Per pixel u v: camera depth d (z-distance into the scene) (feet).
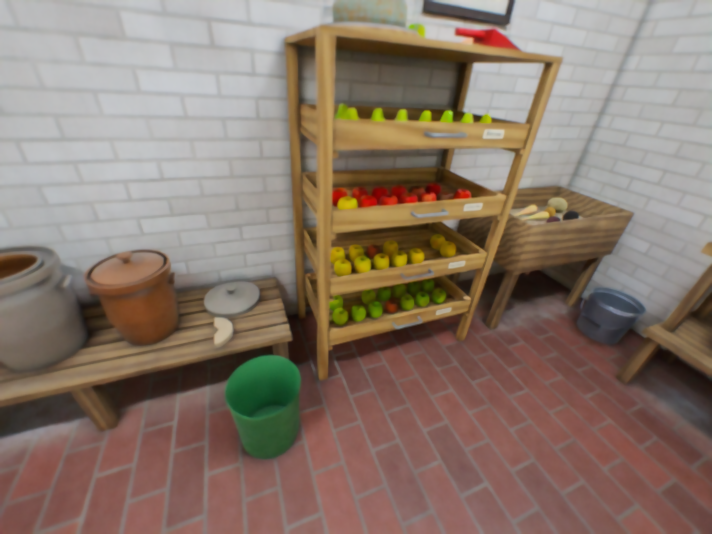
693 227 5.228
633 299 5.871
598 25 5.198
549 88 3.528
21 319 3.132
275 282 5.244
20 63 3.027
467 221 6.095
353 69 4.161
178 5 3.227
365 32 2.562
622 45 5.595
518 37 4.787
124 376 3.568
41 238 3.840
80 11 2.998
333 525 3.255
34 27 2.942
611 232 5.692
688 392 5.043
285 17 3.607
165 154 3.868
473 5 4.266
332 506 3.398
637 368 4.881
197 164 4.058
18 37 2.937
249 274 5.193
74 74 3.206
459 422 4.338
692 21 4.895
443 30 4.327
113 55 3.240
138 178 3.894
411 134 3.215
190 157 3.987
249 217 4.686
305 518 3.290
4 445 3.694
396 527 3.276
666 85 5.291
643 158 5.731
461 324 5.540
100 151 3.613
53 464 3.559
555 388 4.940
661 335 4.537
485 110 5.241
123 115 3.522
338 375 4.879
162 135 3.756
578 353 5.635
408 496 3.527
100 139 3.557
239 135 4.064
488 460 3.924
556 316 6.514
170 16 3.248
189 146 3.919
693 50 4.932
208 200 4.341
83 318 3.828
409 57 4.346
